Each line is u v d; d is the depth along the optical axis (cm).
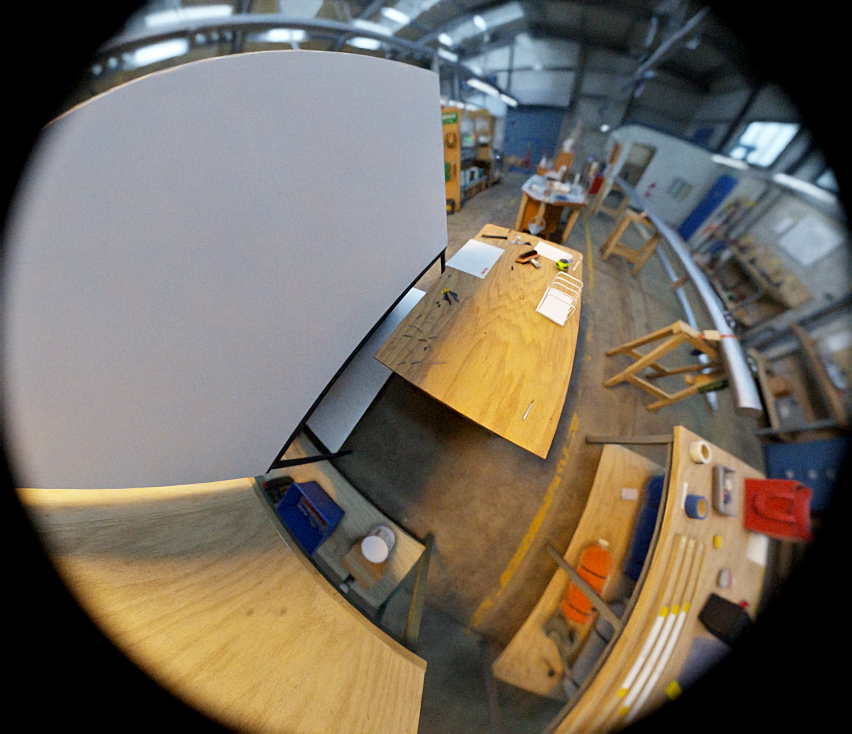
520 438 56.5
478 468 112.0
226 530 24.8
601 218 301.1
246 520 32.3
